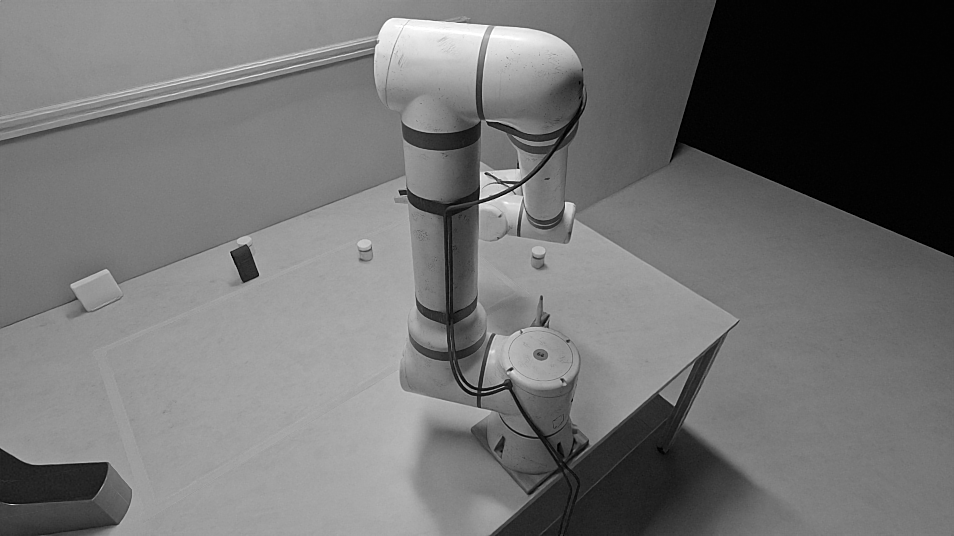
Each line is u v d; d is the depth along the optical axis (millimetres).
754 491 1842
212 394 1277
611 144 3038
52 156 1313
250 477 1114
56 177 1342
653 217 3145
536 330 1042
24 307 1453
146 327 1447
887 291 2649
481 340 984
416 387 1036
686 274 2742
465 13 1920
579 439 1169
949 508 1799
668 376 1327
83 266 1496
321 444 1175
